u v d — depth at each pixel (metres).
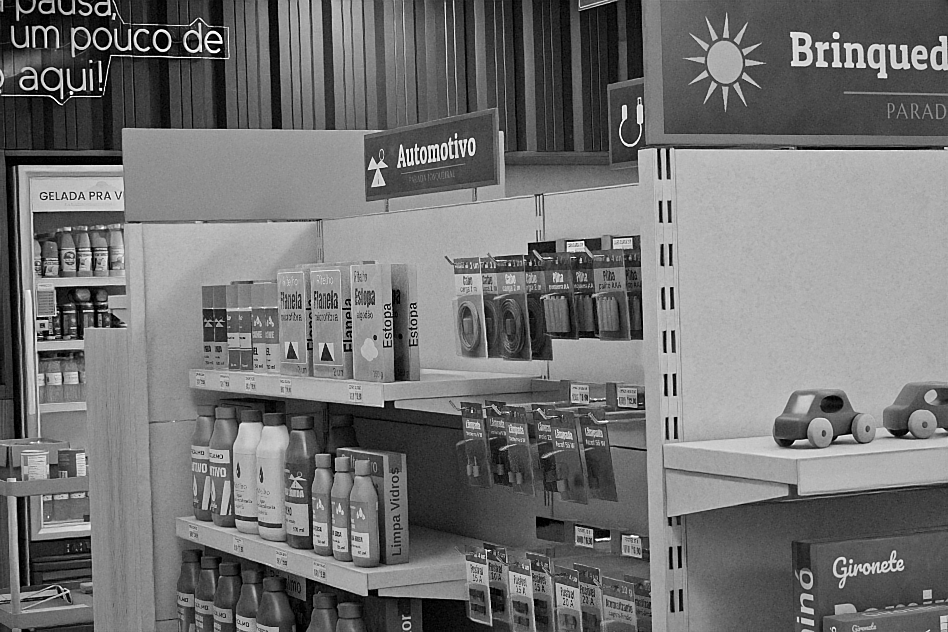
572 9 9.009
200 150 4.196
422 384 3.290
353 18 8.490
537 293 3.061
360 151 4.362
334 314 3.481
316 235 4.293
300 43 8.380
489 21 8.783
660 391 2.266
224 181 4.220
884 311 2.412
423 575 3.292
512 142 8.837
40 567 7.783
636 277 2.794
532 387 3.377
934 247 2.447
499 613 3.209
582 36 8.998
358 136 4.360
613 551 3.148
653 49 2.267
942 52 2.456
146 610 4.128
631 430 3.141
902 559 2.133
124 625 4.238
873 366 2.405
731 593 2.312
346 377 3.462
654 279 2.266
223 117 8.241
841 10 2.387
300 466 3.556
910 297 2.430
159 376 4.160
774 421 2.339
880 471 2.077
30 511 7.791
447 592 3.315
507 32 8.824
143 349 4.124
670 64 2.277
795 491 2.353
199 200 4.195
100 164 8.524
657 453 2.274
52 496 7.944
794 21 2.355
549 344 3.042
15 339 7.903
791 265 2.350
